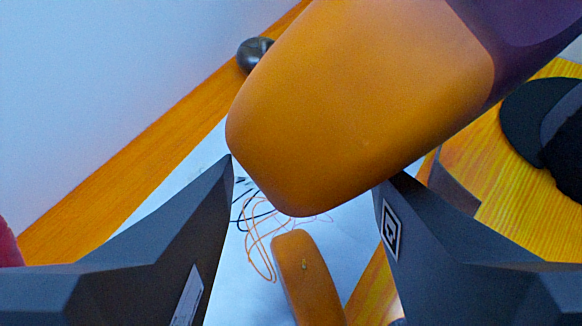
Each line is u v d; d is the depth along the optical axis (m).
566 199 0.470
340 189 0.085
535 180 0.490
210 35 0.635
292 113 0.082
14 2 0.389
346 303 0.421
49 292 0.051
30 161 0.481
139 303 0.070
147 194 0.535
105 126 0.549
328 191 0.087
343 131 0.077
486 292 0.063
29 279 0.053
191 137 0.592
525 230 0.451
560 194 0.475
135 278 0.068
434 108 0.070
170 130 0.606
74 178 0.546
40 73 0.443
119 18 0.492
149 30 0.536
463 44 0.067
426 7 0.067
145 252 0.078
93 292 0.057
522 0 0.067
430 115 0.070
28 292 0.051
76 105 0.498
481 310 0.065
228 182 0.120
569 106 0.469
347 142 0.078
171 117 0.623
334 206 0.094
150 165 0.566
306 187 0.090
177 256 0.085
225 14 0.641
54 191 0.528
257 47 0.637
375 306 0.416
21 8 0.397
